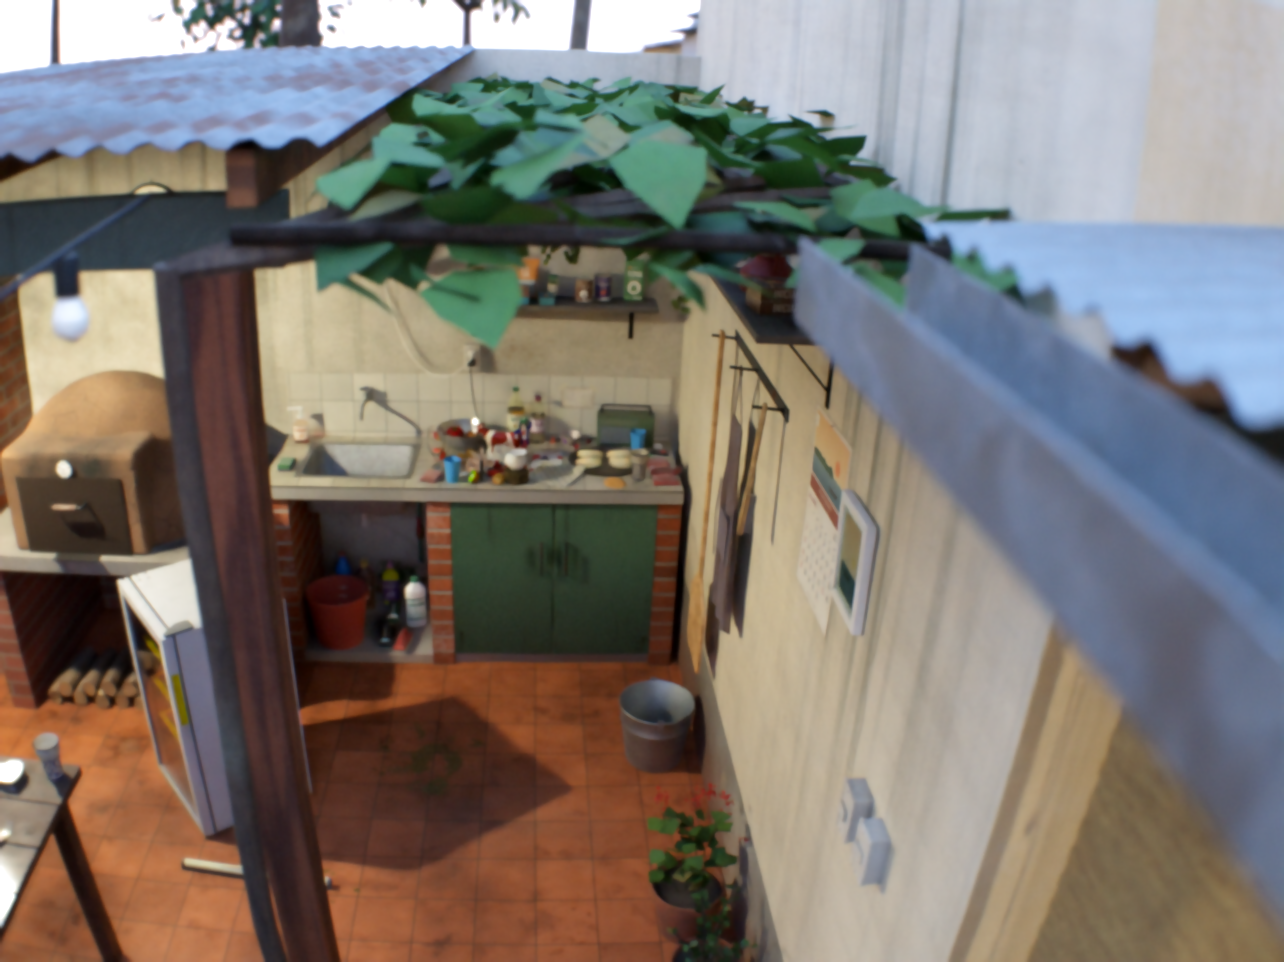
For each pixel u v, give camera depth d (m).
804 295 1.009
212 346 1.557
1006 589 1.364
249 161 1.358
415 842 3.456
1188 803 1.005
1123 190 1.056
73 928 2.831
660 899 3.009
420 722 4.116
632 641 4.553
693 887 2.986
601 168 1.985
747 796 3.048
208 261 1.234
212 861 3.245
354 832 3.473
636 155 1.305
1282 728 0.312
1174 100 0.991
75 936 2.801
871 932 1.843
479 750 3.974
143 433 3.696
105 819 3.351
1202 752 0.360
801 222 1.343
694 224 1.458
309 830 1.992
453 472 4.183
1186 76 0.981
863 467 2.020
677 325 4.607
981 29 1.414
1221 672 0.353
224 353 1.563
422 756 3.911
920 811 1.642
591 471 4.397
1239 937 0.867
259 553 1.700
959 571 1.531
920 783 1.650
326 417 4.612
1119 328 0.670
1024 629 1.304
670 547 4.389
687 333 4.501
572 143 1.219
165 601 3.232
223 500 1.657
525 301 4.321
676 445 4.817
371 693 4.277
